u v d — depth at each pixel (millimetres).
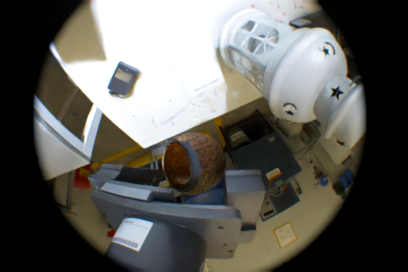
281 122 1902
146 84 246
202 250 61
